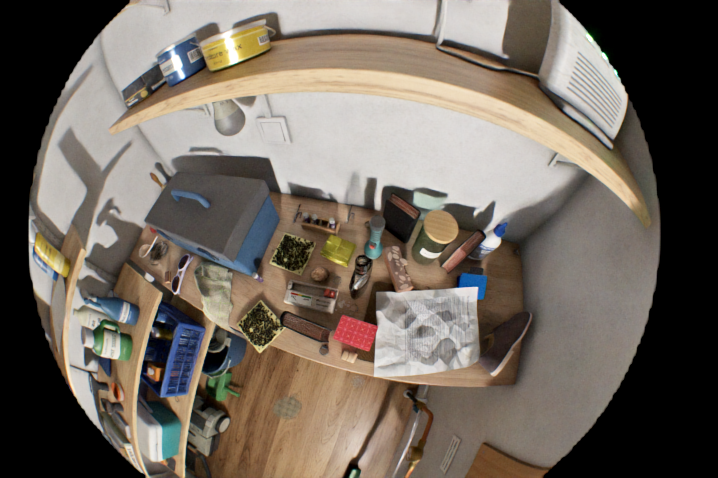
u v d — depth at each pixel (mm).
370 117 377
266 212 541
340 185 589
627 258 115
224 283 536
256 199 480
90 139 297
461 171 419
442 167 429
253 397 1013
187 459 589
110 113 344
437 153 402
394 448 806
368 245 534
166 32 198
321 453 810
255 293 527
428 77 113
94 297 285
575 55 54
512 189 398
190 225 438
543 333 327
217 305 498
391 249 537
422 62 136
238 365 1124
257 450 793
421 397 904
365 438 865
